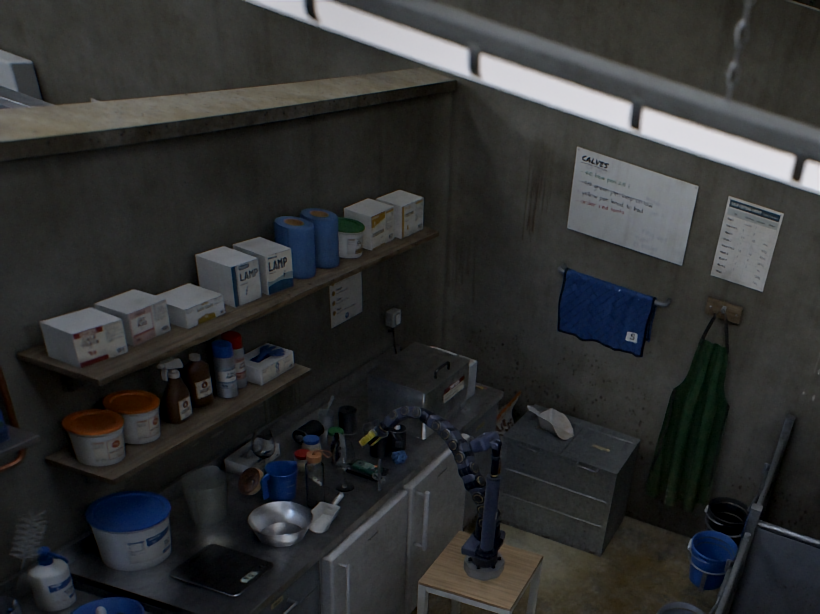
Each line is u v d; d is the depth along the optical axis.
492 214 4.537
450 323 4.937
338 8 1.547
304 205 3.444
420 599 3.483
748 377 4.701
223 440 3.430
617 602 4.707
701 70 3.953
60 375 2.645
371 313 4.167
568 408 5.062
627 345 4.637
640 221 4.372
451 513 4.293
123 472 2.711
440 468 3.975
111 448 2.694
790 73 3.878
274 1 1.573
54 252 2.504
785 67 3.870
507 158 4.364
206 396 3.075
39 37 4.601
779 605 4.133
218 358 3.065
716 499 4.843
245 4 4.269
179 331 2.789
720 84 3.965
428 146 4.190
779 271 4.356
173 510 3.209
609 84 1.505
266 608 3.037
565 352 4.870
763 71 3.898
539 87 1.538
